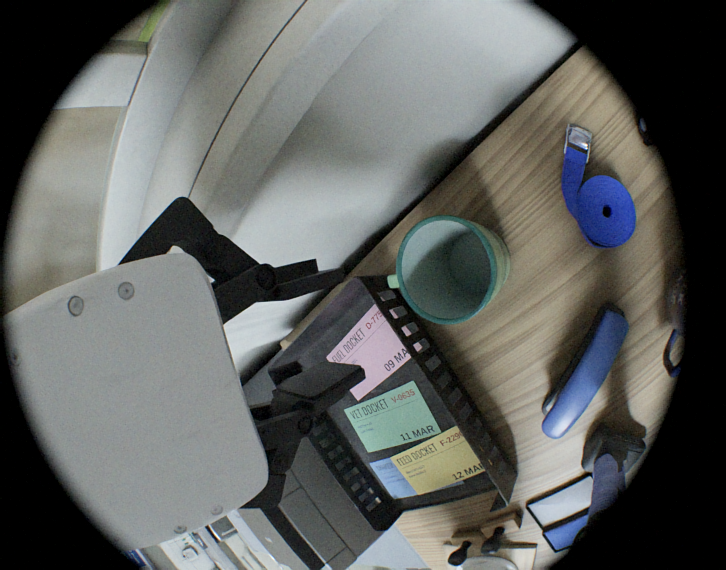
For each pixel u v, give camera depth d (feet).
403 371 1.349
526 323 0.995
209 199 0.562
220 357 0.323
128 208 0.869
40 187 3.463
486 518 1.131
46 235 3.320
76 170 4.291
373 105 0.682
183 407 0.274
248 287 0.384
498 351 1.077
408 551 1.610
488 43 0.588
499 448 1.057
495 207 1.012
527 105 0.836
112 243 0.938
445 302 0.968
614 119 0.615
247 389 2.460
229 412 0.321
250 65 0.441
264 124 0.467
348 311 1.494
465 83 0.734
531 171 0.896
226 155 0.507
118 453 0.204
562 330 0.904
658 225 0.589
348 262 1.543
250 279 0.387
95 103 0.477
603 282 0.781
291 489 1.495
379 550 1.794
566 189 0.806
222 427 0.309
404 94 0.689
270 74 0.410
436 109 0.804
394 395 1.389
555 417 0.773
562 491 0.871
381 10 0.335
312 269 0.492
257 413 0.456
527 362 1.003
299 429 0.435
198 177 0.586
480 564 1.066
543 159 0.855
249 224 0.858
